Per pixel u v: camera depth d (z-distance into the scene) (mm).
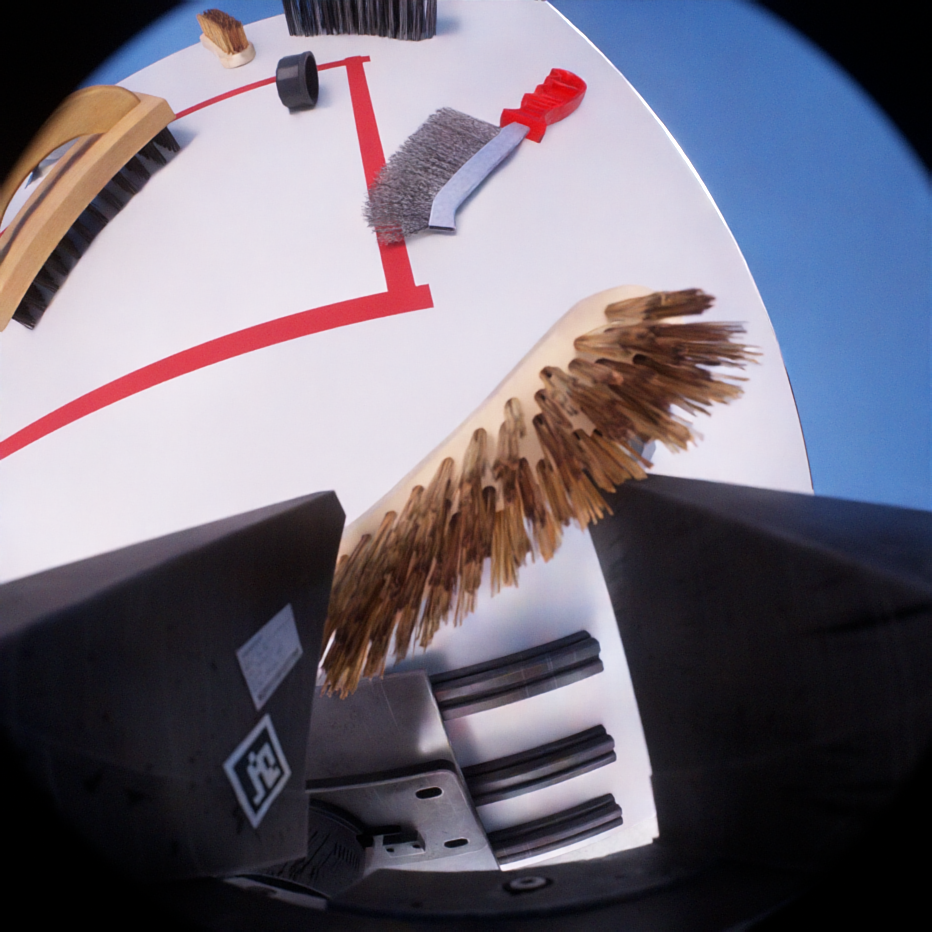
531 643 190
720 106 172
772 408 221
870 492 167
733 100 157
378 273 197
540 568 194
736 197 209
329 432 188
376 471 189
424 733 155
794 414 224
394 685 156
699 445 210
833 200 131
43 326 165
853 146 95
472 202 208
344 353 192
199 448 179
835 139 104
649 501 57
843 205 126
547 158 218
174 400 179
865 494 171
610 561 78
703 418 212
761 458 216
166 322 181
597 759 169
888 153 76
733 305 225
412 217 192
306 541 77
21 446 157
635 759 190
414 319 197
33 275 135
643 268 217
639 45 198
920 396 117
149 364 177
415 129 210
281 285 191
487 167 199
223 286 187
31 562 152
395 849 129
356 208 199
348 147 203
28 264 126
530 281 207
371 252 198
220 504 178
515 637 190
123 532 168
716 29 122
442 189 194
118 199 176
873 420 157
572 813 176
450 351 198
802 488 220
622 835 918
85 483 166
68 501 163
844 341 166
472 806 148
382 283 197
